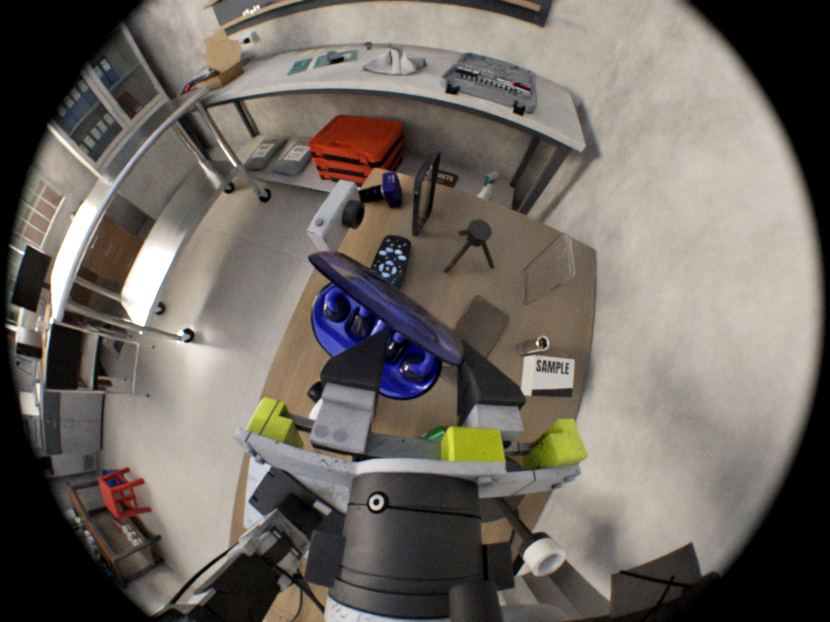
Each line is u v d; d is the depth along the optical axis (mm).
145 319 701
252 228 1303
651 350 250
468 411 108
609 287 403
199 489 804
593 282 452
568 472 78
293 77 541
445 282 435
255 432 81
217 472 866
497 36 517
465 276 440
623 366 303
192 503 756
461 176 1264
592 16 257
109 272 793
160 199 1238
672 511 95
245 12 367
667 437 163
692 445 119
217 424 956
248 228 1303
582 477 278
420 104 980
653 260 282
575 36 375
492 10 404
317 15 504
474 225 358
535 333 414
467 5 410
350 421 88
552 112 508
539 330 416
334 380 97
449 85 481
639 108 289
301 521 240
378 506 58
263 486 289
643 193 316
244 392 1026
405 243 420
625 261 364
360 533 51
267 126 1310
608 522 173
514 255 458
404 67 506
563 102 550
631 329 309
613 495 197
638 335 288
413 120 1095
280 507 241
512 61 606
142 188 996
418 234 456
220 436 938
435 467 68
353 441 81
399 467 68
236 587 74
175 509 701
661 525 96
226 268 1219
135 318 696
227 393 1014
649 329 266
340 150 957
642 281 305
